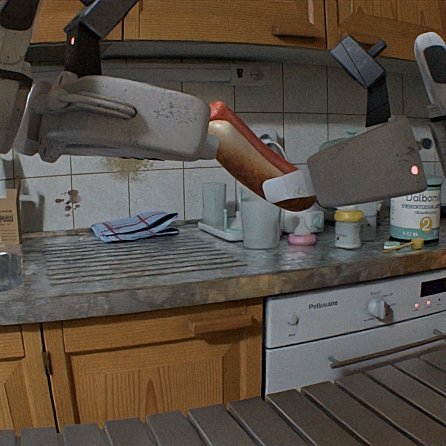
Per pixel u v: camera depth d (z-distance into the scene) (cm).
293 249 118.5
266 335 103.1
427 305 116.2
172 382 97.2
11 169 133.2
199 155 30.2
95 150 35.9
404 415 66.1
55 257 113.6
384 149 33.2
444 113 36.6
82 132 27.3
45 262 109.3
